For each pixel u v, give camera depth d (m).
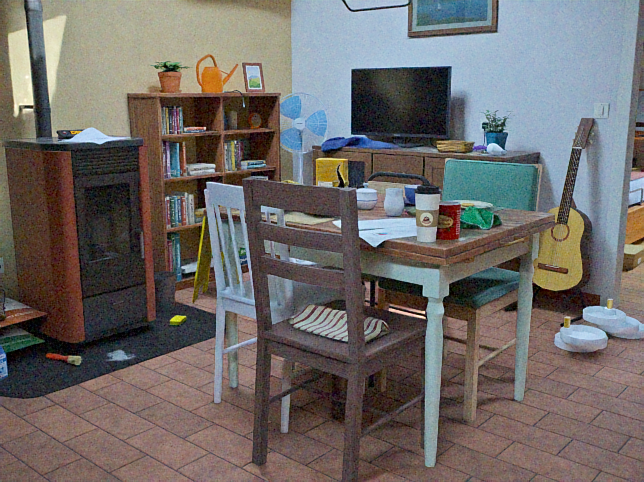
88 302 3.258
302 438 2.464
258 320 2.221
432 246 2.077
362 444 2.421
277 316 2.488
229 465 2.288
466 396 2.573
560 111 3.908
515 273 2.802
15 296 3.801
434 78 4.188
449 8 4.244
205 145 4.497
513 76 4.057
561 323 3.624
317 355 2.097
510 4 4.000
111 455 2.352
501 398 2.780
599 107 3.752
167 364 3.139
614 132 3.724
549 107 3.946
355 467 2.046
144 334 3.513
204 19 4.513
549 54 3.898
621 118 3.689
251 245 2.147
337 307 2.462
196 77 4.528
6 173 3.672
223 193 2.491
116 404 2.741
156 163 4.060
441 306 2.158
